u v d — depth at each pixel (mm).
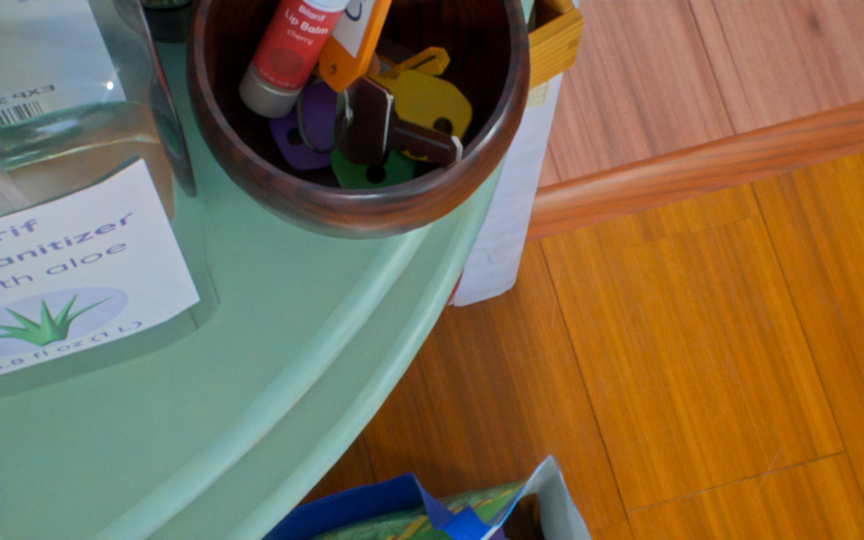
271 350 523
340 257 531
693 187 1602
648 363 1562
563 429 1545
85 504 510
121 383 519
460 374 1556
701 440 1545
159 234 428
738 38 1644
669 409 1552
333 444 659
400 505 1378
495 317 1570
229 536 648
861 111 1623
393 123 489
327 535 1346
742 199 1603
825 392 1559
